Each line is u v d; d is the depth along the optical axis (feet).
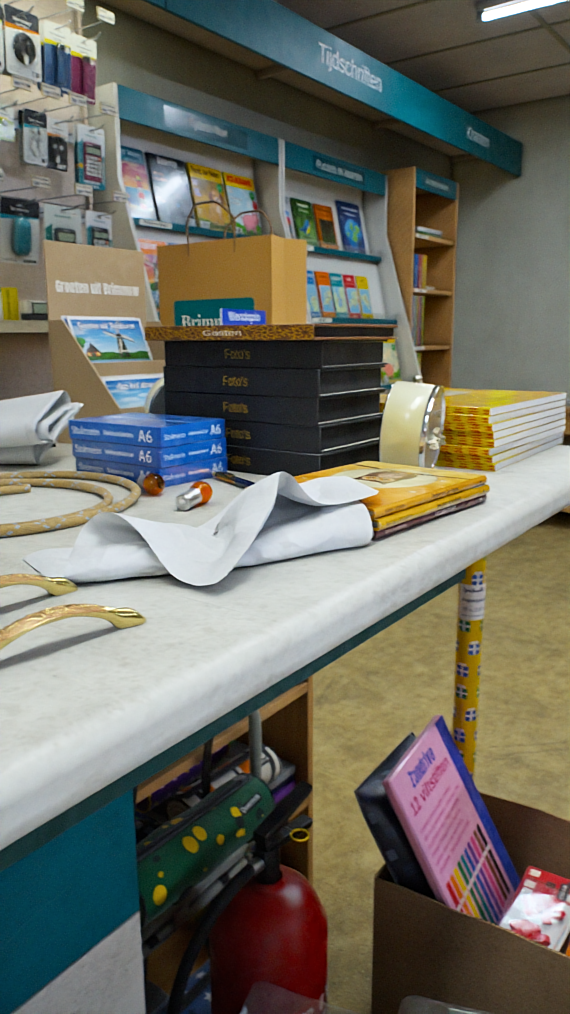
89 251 3.879
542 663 9.228
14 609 1.487
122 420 2.853
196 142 10.612
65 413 3.227
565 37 12.527
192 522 2.179
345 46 10.552
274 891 3.311
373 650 9.643
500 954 3.413
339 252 13.080
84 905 2.360
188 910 3.759
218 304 4.296
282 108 12.103
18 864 2.134
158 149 10.069
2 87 7.998
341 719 7.909
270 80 11.786
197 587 1.612
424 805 3.729
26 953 2.196
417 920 3.629
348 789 6.684
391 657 9.429
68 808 1.025
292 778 4.905
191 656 1.263
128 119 9.009
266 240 4.026
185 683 1.190
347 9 11.401
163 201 10.010
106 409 3.609
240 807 3.756
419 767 3.830
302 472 2.803
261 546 1.763
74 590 1.588
